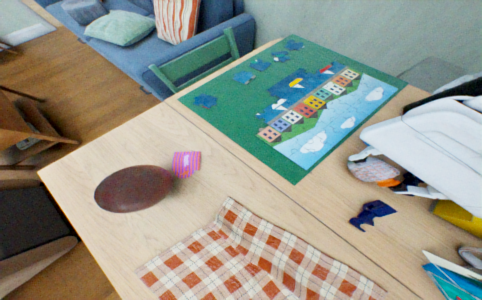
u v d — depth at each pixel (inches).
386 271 7.41
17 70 55.29
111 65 55.09
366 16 18.24
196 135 10.67
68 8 33.48
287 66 12.94
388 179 7.67
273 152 9.82
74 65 55.59
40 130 39.78
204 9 26.19
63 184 9.51
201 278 7.40
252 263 7.19
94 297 29.01
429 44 16.81
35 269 25.00
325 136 10.08
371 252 7.64
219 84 12.30
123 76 52.68
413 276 7.22
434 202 8.40
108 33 29.21
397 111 10.98
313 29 23.31
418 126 5.10
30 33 61.26
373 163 7.63
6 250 23.07
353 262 7.56
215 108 11.34
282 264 7.40
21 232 25.98
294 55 13.47
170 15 25.00
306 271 7.40
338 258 7.64
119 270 7.67
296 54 13.52
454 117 4.42
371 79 11.99
